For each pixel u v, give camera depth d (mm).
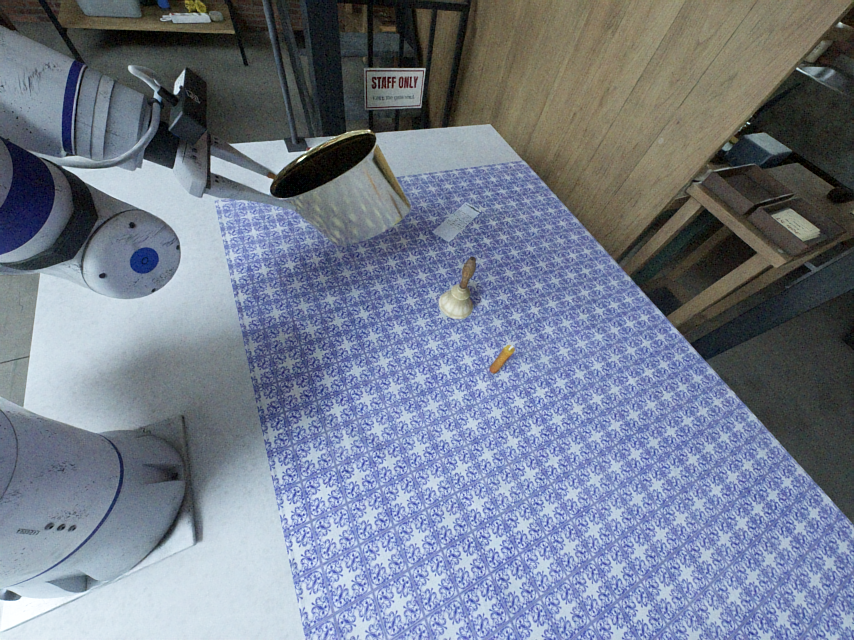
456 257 841
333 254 778
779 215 820
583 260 919
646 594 518
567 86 1088
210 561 453
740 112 724
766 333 2000
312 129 1702
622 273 918
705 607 522
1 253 259
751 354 1884
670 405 713
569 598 498
